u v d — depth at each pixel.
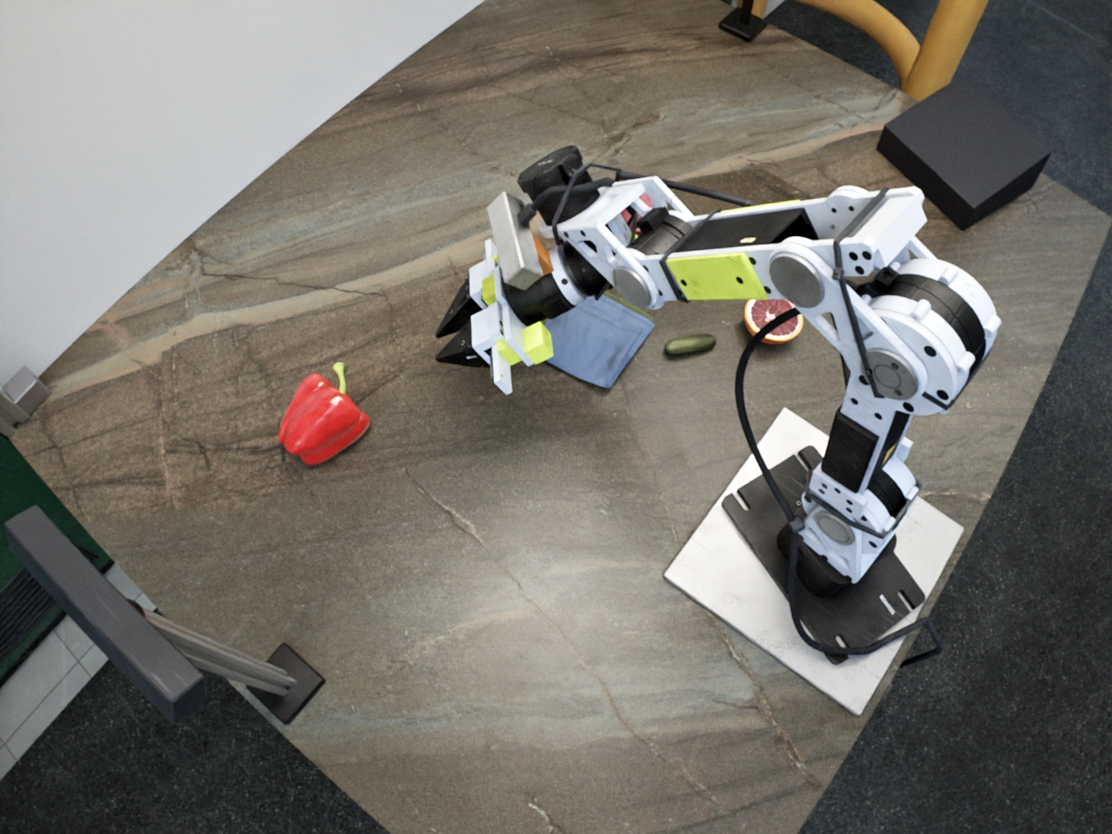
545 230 0.693
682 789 0.717
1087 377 1.774
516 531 0.831
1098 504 1.630
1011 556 1.582
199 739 1.425
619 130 1.082
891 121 1.023
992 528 1.610
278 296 0.962
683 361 0.919
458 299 0.791
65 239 0.838
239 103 0.943
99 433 0.880
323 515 0.838
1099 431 1.710
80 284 0.895
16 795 1.357
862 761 1.409
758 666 0.768
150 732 1.427
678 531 0.830
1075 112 2.195
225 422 0.886
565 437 0.878
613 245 0.622
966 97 1.020
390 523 0.834
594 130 1.082
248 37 0.890
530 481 0.855
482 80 1.129
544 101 1.108
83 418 0.888
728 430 0.881
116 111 0.798
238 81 0.920
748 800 0.712
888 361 0.468
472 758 0.731
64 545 0.437
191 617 0.787
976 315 0.455
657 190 0.648
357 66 1.079
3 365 0.856
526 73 1.135
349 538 0.827
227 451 0.870
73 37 0.698
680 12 1.203
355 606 0.795
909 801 1.373
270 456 0.868
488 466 0.863
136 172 0.872
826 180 1.045
